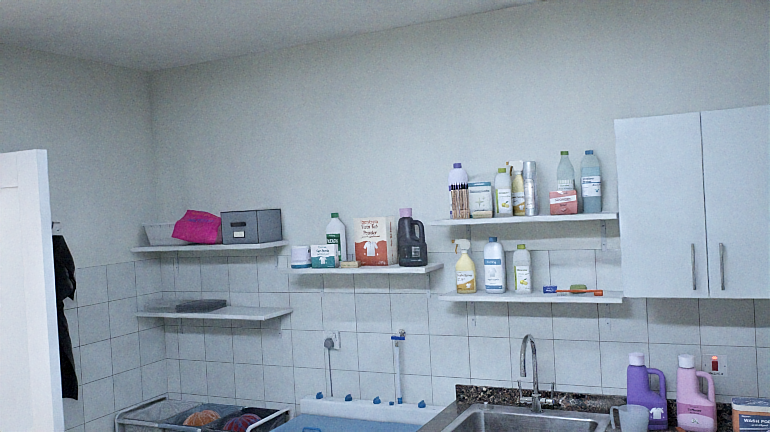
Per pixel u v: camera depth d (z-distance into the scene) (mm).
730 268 2477
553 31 3048
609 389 3000
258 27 3236
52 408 2352
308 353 3674
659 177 2570
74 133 3603
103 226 3745
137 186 3973
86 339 3615
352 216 3526
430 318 3357
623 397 2956
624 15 2916
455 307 3299
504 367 3203
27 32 3104
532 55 3093
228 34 3334
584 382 3046
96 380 3660
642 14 2885
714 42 2771
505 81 3151
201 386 4005
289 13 3032
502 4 3076
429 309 3358
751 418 2567
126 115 3923
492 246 3082
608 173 2968
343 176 3540
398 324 3434
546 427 2961
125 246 3875
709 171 2496
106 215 3766
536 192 2977
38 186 2341
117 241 3826
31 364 2390
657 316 2903
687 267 2539
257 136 3767
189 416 3676
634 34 2902
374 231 3341
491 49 3174
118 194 3847
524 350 2859
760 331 2737
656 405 2718
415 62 3342
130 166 3933
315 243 3629
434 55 3298
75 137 3608
